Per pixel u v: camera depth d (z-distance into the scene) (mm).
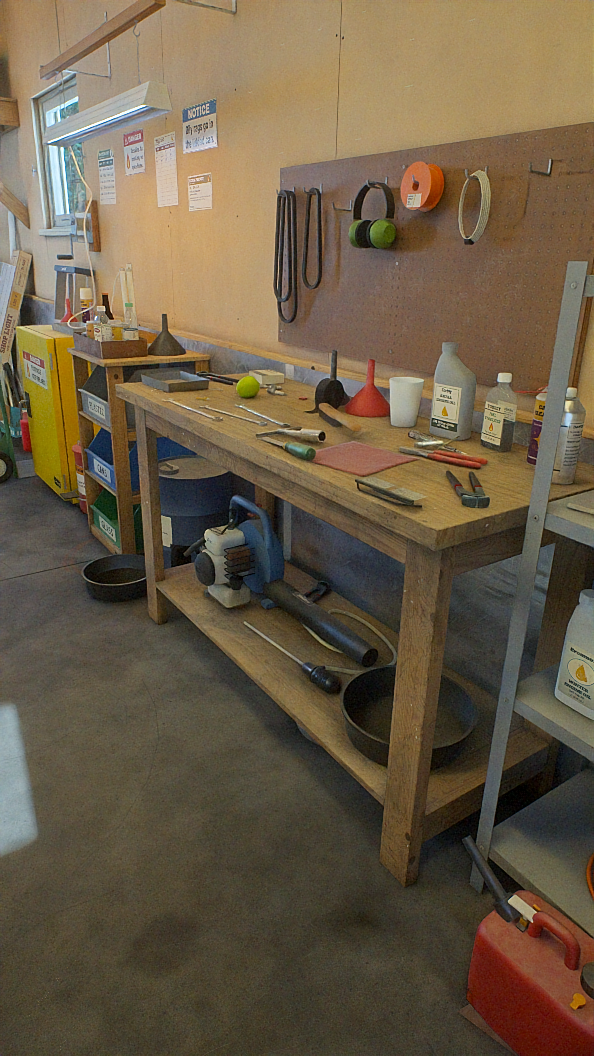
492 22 1538
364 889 1500
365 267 2007
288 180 2232
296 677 1933
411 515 1187
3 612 2594
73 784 1773
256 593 2402
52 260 4573
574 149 1413
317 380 2304
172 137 2869
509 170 1548
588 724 1232
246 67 2342
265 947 1370
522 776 1664
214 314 2868
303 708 1802
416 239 1821
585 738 1196
